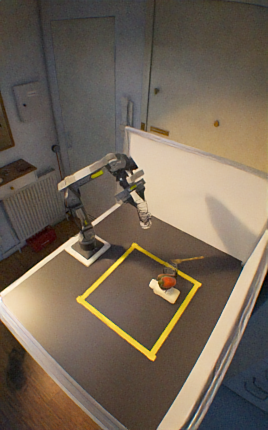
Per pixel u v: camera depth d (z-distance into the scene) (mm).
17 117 1793
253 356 807
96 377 840
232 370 959
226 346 434
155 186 1405
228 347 436
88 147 1969
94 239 1268
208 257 1299
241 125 1090
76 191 1006
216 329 896
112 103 1547
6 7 1303
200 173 1161
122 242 1372
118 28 1215
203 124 1218
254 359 812
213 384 382
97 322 1010
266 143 1056
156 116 1381
